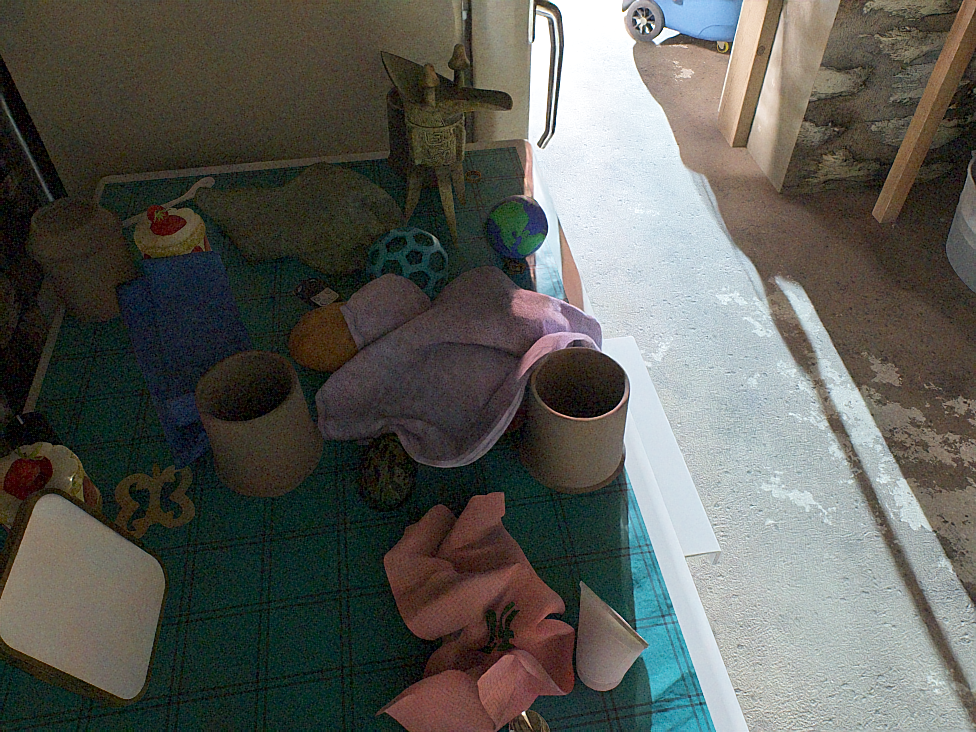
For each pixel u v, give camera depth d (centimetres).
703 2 296.0
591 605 51.4
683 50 315.2
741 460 174.9
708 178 252.1
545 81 297.5
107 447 70.6
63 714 54.5
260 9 98.9
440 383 67.3
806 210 240.0
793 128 233.0
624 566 62.3
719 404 186.3
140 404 74.1
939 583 154.2
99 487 67.6
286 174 100.9
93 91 102.9
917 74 220.1
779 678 141.5
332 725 54.0
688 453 176.3
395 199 97.0
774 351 198.4
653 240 229.9
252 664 56.9
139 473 68.1
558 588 61.0
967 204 210.5
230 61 103.0
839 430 180.8
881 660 143.7
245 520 65.3
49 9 94.9
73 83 101.8
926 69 219.3
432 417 67.6
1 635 45.9
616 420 59.8
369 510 65.9
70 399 74.5
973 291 213.8
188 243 82.9
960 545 160.1
